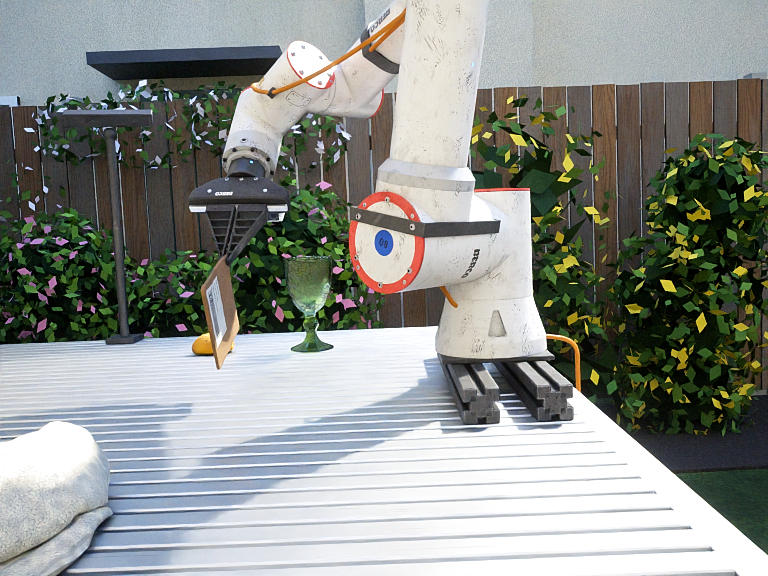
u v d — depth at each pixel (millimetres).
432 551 485
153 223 3972
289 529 531
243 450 727
